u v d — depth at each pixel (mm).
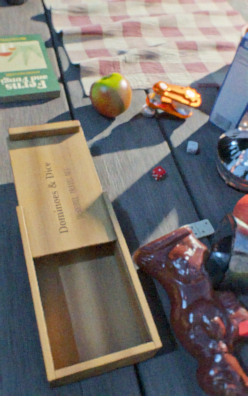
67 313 447
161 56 775
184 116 665
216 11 909
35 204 481
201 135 664
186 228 460
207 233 535
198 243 454
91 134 632
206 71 778
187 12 887
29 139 544
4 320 438
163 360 434
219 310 415
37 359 418
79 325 440
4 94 637
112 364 391
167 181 593
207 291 430
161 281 452
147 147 630
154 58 771
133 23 814
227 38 865
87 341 431
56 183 504
